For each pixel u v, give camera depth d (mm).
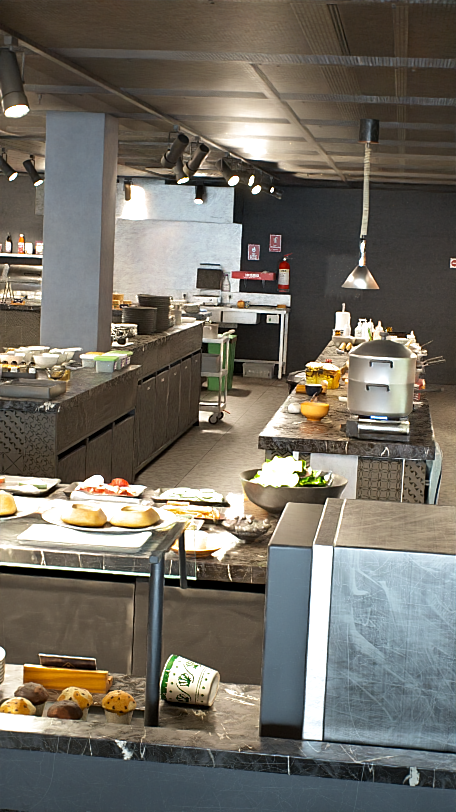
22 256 18123
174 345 11270
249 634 3796
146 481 9926
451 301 17767
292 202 17869
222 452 11427
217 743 2060
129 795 2068
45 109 8022
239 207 17600
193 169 9415
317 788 2029
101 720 2488
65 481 6581
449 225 17651
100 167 8139
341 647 2075
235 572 3745
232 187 16945
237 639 3802
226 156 10948
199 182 16728
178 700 2589
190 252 18115
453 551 2061
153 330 10750
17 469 6360
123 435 7939
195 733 2097
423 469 5831
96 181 8152
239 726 2501
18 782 2088
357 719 2086
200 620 3809
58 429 6368
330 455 5874
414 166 12035
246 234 17996
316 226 17868
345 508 2358
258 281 18052
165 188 17051
